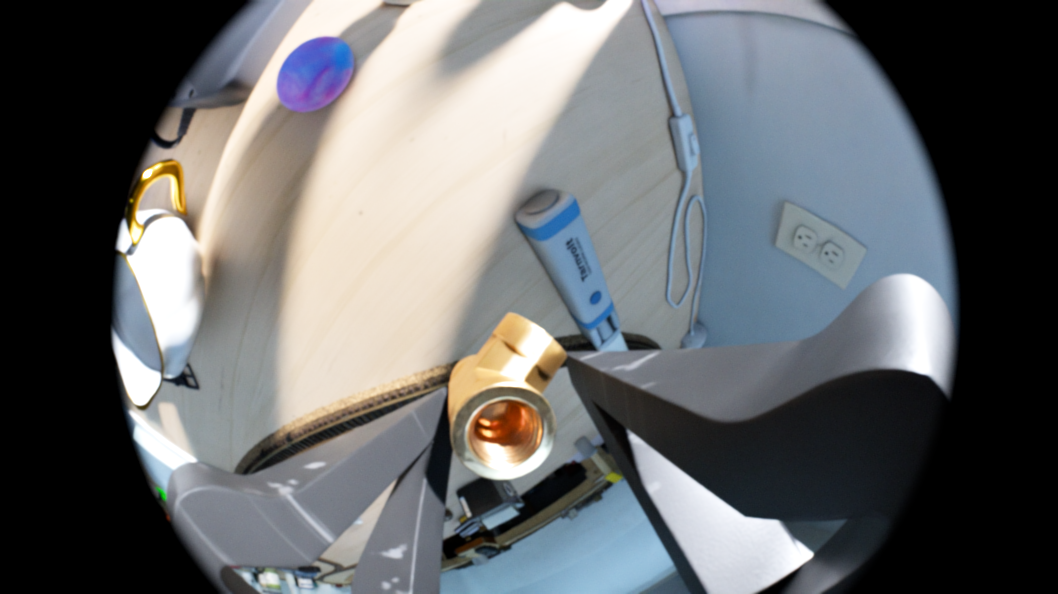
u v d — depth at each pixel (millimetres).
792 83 54
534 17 72
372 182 93
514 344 56
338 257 101
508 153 123
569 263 153
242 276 66
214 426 61
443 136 100
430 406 56
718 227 275
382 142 85
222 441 68
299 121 52
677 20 83
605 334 231
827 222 112
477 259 150
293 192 70
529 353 56
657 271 279
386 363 150
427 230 124
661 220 232
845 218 88
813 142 78
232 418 77
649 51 111
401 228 115
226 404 72
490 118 106
